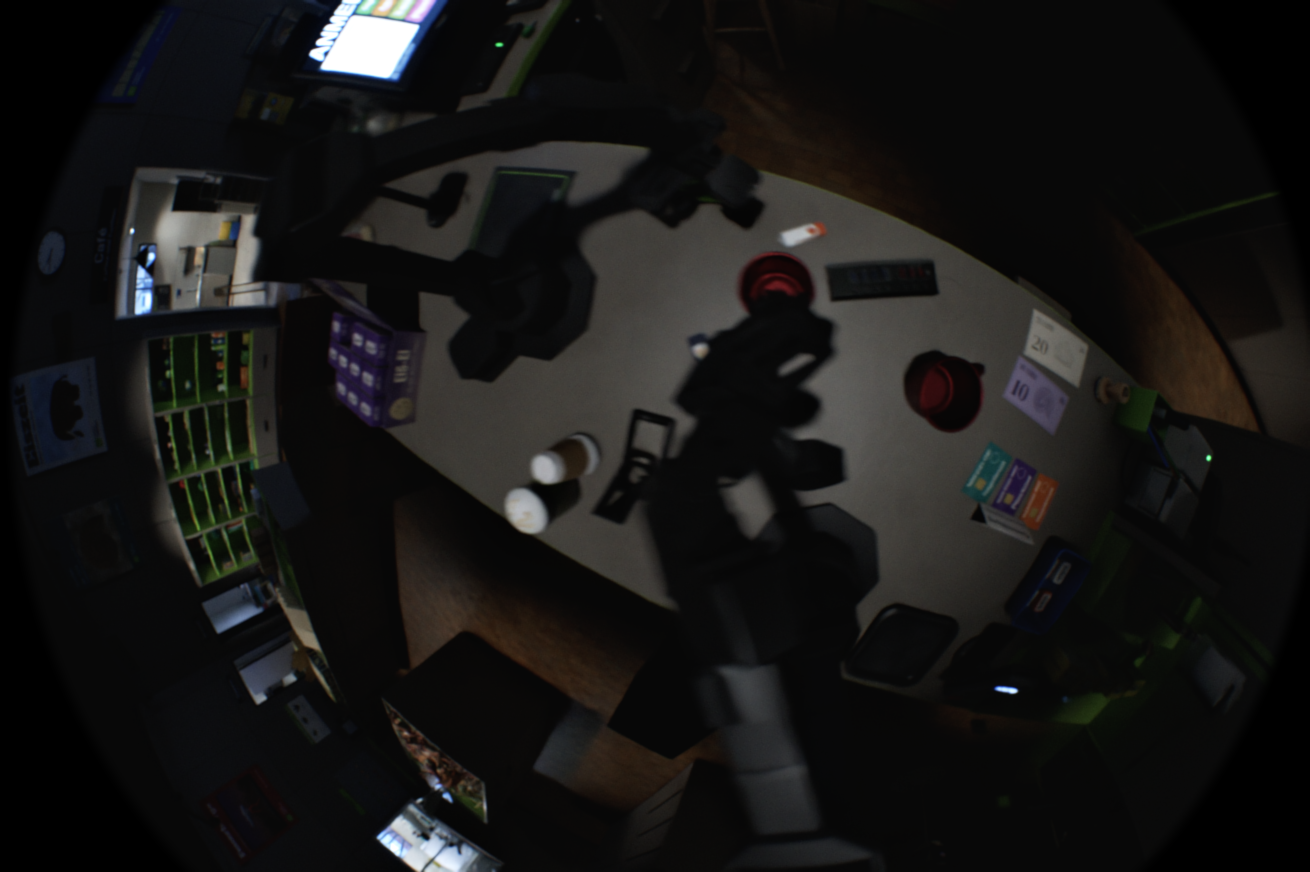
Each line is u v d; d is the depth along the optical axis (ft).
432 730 4.984
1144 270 2.181
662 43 2.682
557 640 6.703
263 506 5.564
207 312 6.360
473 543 6.911
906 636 1.579
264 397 9.350
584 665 6.628
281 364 1.905
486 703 6.213
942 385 1.367
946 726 4.459
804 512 1.632
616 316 1.788
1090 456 1.111
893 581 1.580
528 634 6.960
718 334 1.011
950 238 3.543
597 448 1.925
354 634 7.776
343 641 7.327
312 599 6.156
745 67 3.816
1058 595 1.190
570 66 2.012
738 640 0.472
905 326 1.391
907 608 1.547
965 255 1.229
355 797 6.871
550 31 1.637
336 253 0.744
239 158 4.878
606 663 6.419
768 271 1.507
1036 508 1.267
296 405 4.120
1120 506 1.033
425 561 7.724
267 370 9.186
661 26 2.483
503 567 6.745
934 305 1.329
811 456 0.828
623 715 4.755
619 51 2.472
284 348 1.892
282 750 6.334
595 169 1.679
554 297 1.696
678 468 0.627
